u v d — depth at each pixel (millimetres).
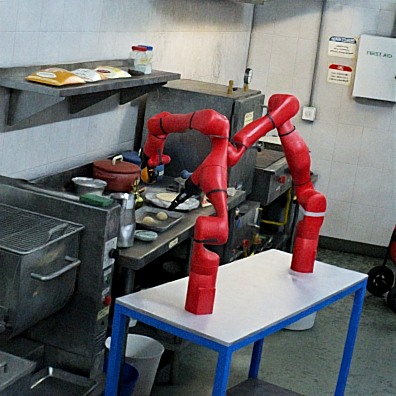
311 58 6644
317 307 2999
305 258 3312
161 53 5010
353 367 4233
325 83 6604
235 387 3340
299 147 3277
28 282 2594
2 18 3319
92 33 4108
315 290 3104
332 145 6574
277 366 4175
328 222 6567
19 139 3559
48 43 3704
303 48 6666
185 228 3583
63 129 3939
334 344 4551
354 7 6544
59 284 2809
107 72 3871
